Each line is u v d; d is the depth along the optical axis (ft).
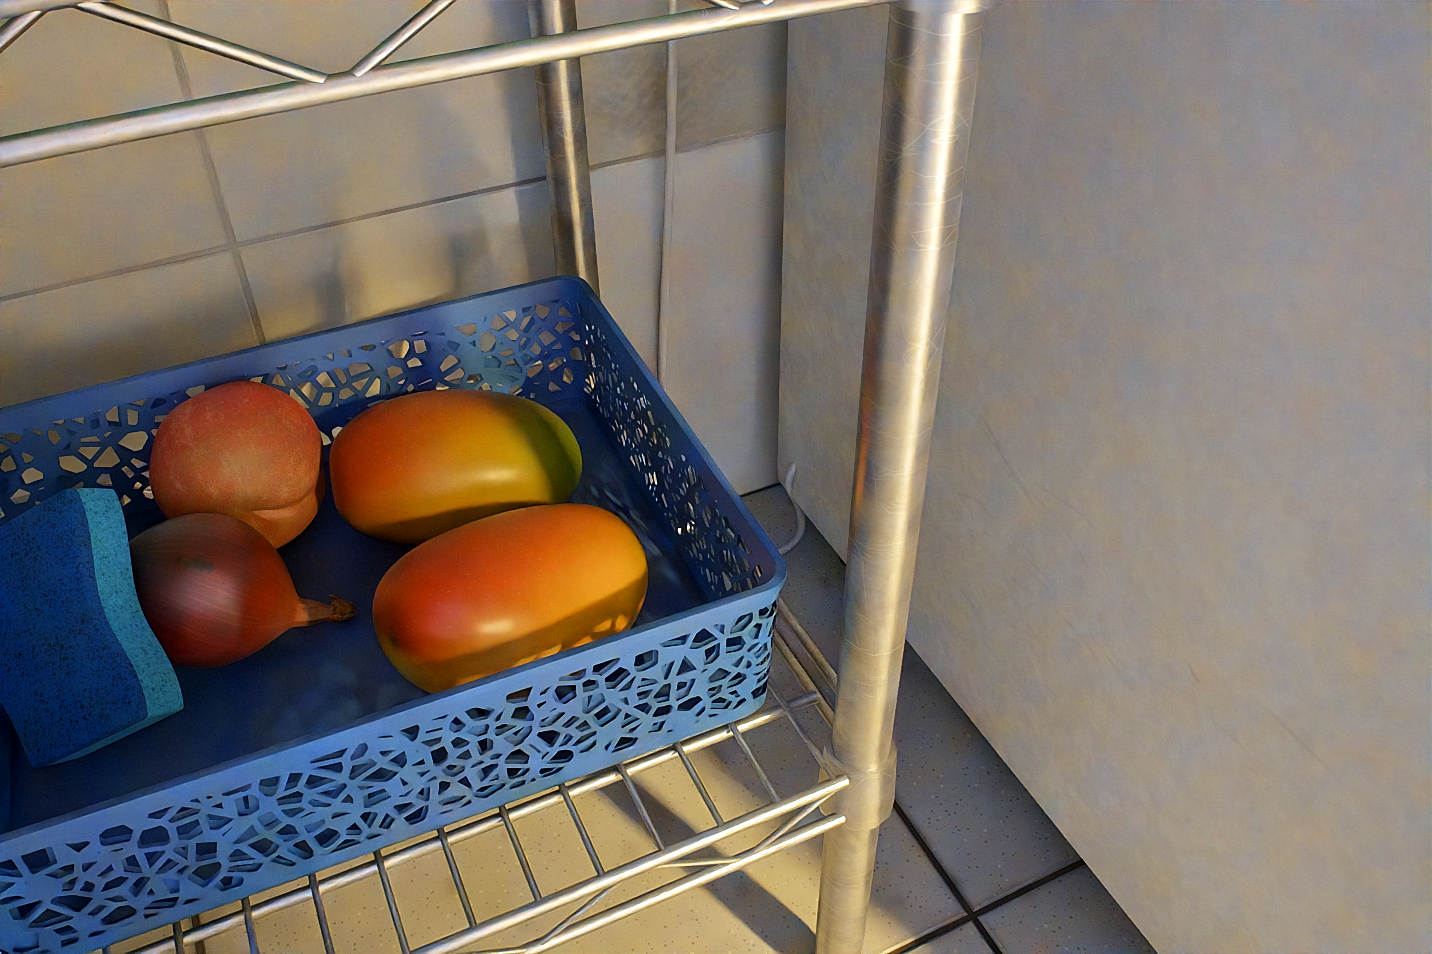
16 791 1.578
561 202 2.155
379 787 1.434
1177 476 1.559
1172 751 1.737
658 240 2.500
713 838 1.545
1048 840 2.273
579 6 2.128
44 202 1.922
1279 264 1.302
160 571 1.613
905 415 1.226
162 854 1.357
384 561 1.936
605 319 1.996
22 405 1.828
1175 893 1.831
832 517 2.638
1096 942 2.109
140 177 1.967
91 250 2.001
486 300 2.063
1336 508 1.327
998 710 2.191
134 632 1.562
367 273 2.255
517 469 1.849
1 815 1.527
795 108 2.242
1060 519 1.835
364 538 1.979
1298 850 1.543
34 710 1.550
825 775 1.659
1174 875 1.820
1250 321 1.366
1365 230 1.188
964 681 2.283
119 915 1.447
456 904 2.185
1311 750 1.470
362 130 2.088
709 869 1.604
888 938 2.124
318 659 1.773
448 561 1.549
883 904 2.176
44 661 1.545
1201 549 1.556
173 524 1.667
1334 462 1.311
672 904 2.182
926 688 2.570
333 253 2.201
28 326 2.028
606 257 2.469
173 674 1.574
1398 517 1.251
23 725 1.557
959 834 2.288
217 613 1.627
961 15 0.964
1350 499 1.304
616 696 1.517
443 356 2.089
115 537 1.587
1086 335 1.649
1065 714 1.981
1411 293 1.160
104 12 0.698
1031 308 1.747
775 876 2.224
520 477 1.852
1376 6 1.103
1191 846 1.759
